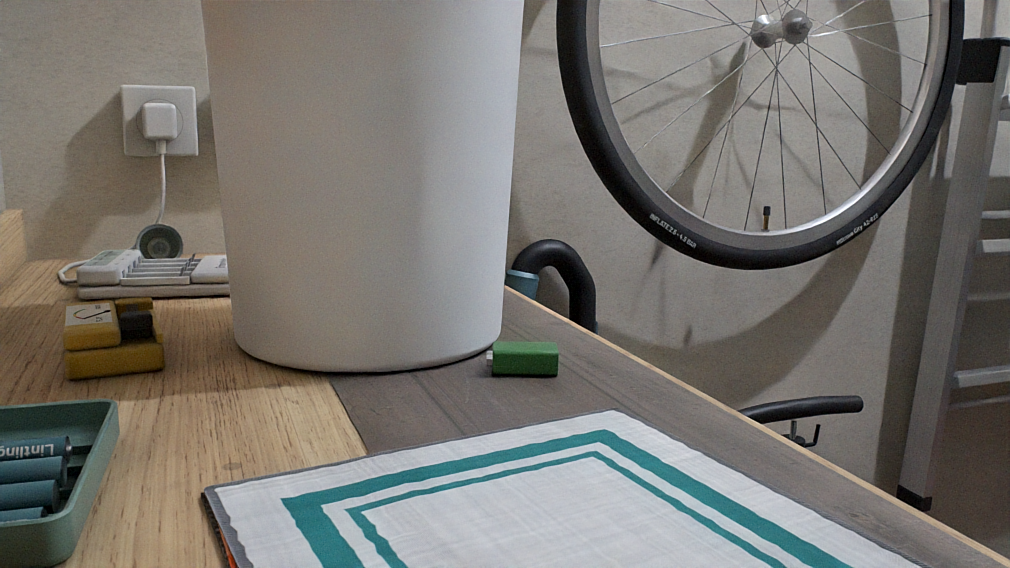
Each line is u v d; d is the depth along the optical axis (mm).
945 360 1393
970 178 1338
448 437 447
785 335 1372
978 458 1608
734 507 362
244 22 508
